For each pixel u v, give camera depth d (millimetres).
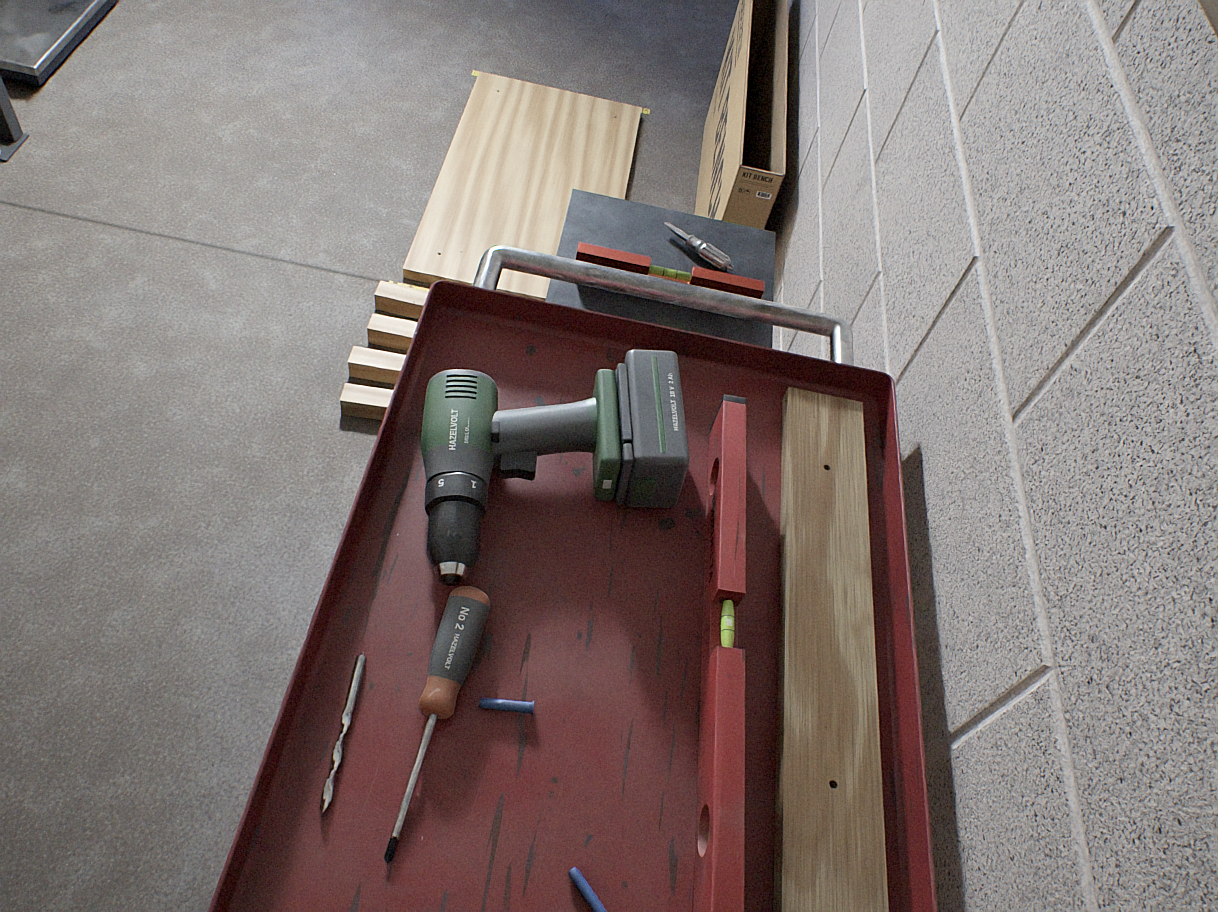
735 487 782
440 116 2423
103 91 2262
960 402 824
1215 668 460
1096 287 638
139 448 1698
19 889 1266
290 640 1533
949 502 805
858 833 661
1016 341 741
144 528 1607
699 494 836
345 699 672
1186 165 564
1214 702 456
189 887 1301
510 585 752
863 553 805
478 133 2362
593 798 664
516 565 764
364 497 757
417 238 2100
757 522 829
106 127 2189
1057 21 783
